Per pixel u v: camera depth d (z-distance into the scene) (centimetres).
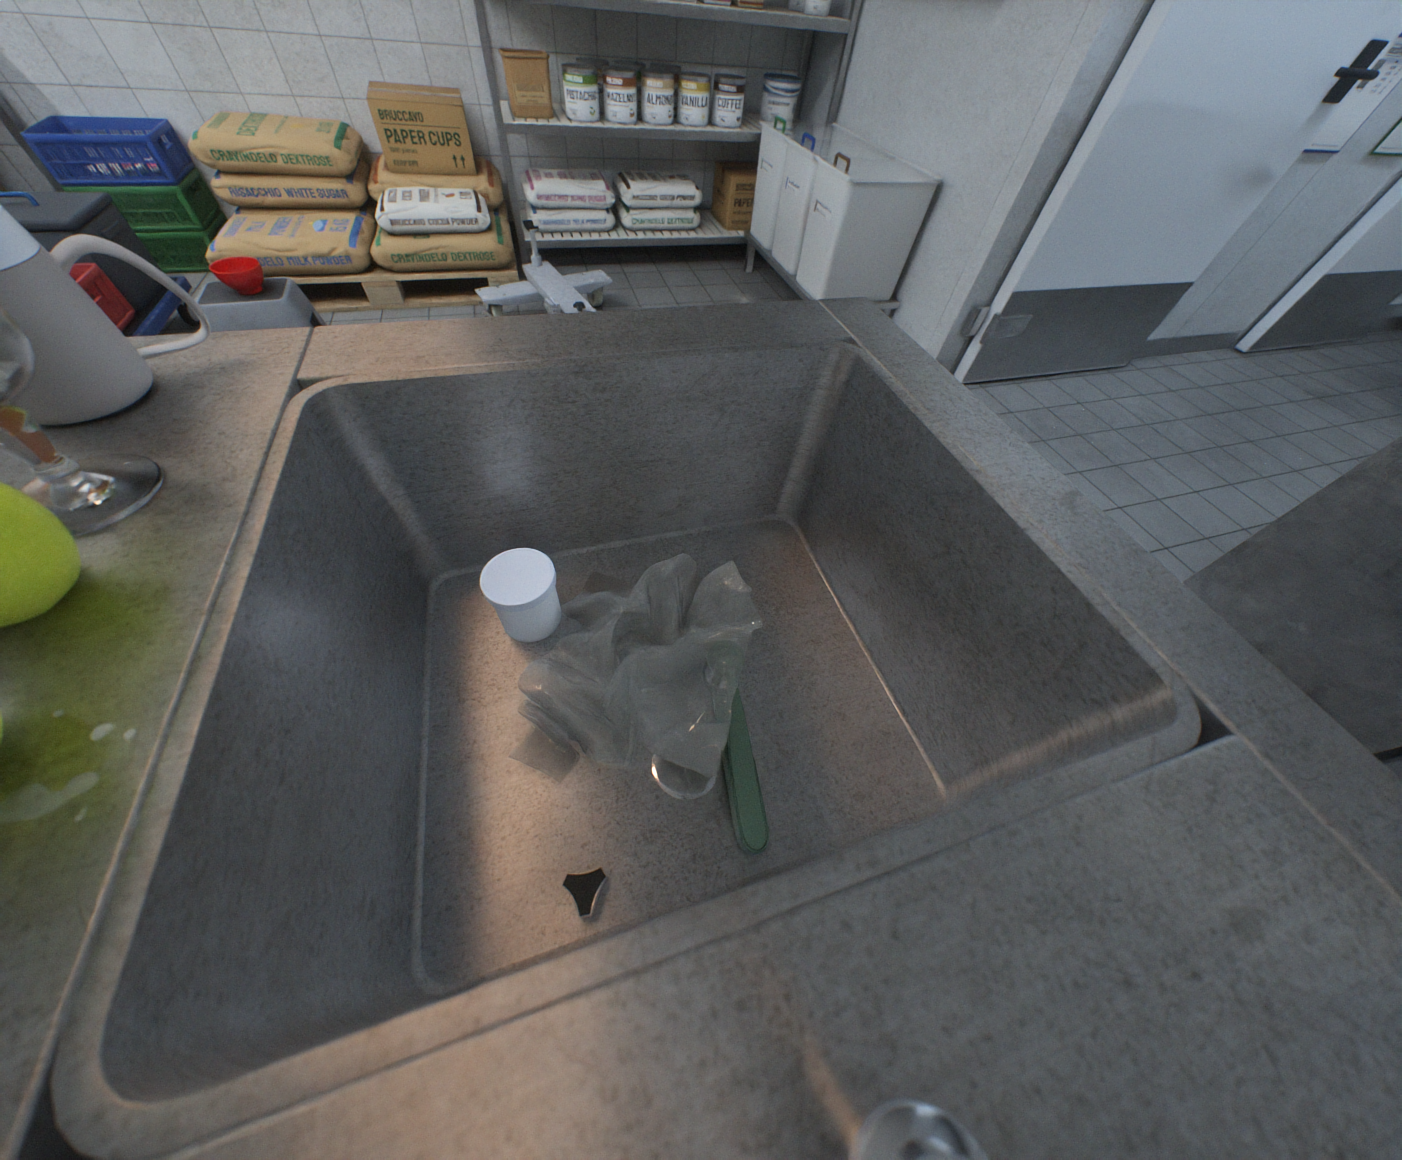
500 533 56.6
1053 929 20.0
